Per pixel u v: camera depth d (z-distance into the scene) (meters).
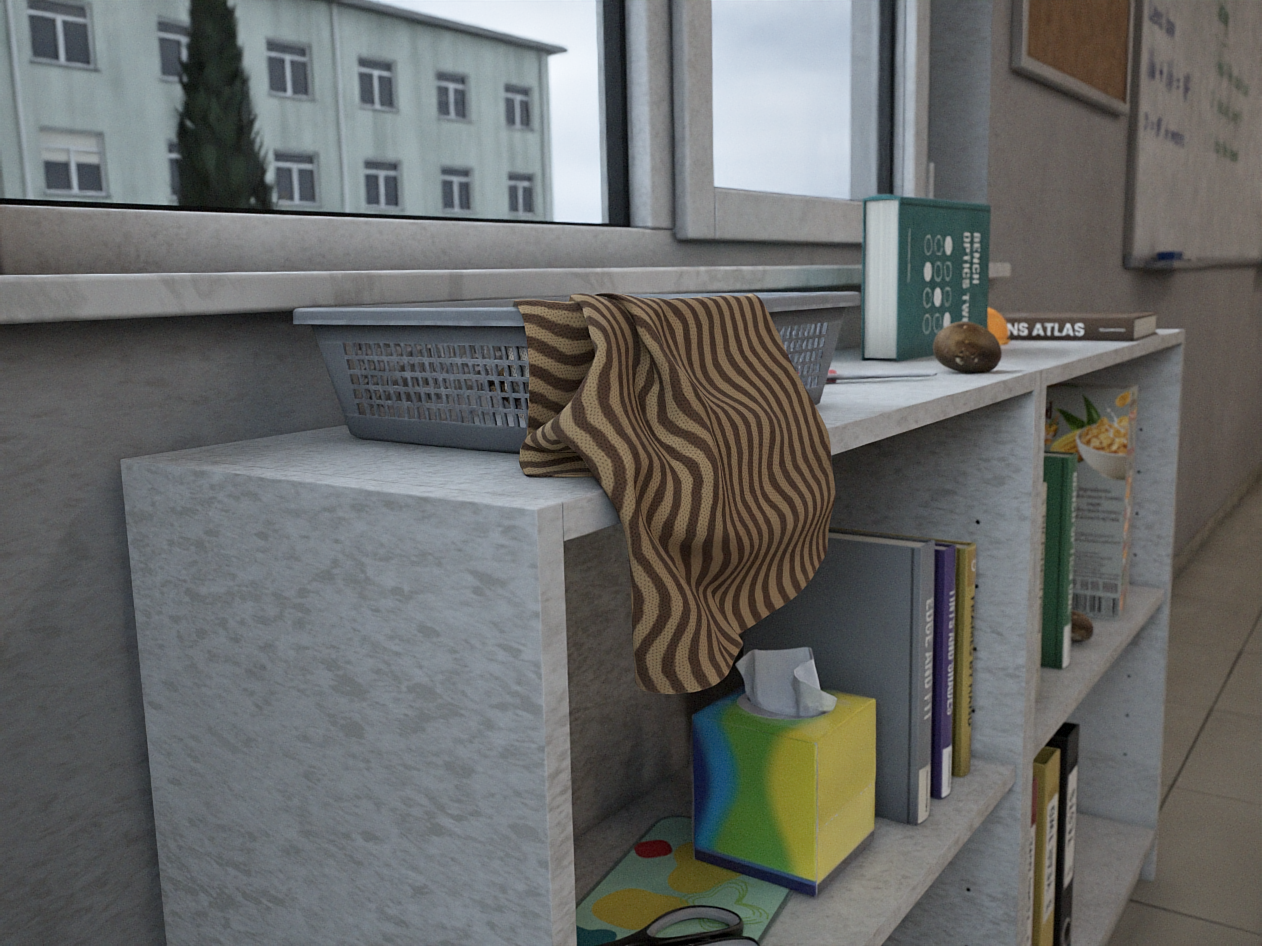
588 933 0.860
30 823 0.637
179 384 0.693
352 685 0.567
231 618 0.614
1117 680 1.810
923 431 1.146
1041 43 2.016
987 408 1.107
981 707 1.154
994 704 1.146
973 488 1.126
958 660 1.097
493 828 0.526
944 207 1.283
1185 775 2.203
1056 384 1.626
